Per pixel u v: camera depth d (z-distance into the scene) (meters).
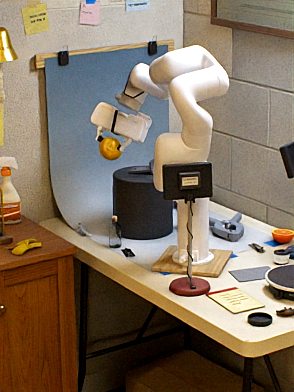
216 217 3.441
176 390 3.314
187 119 2.740
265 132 3.318
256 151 3.377
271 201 3.356
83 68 3.393
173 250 3.098
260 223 3.377
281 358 3.461
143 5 3.490
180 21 3.598
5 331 2.985
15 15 3.235
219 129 3.533
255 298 2.760
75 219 3.396
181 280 2.846
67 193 3.448
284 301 2.737
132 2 3.462
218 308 2.698
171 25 3.581
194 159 2.838
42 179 3.441
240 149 3.450
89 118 3.452
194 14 3.543
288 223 3.300
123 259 3.067
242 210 3.502
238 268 2.980
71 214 3.411
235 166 3.492
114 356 3.806
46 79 3.324
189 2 3.552
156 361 3.519
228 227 3.306
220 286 2.847
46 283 3.034
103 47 3.421
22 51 3.280
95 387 3.777
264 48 3.246
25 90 3.321
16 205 3.239
